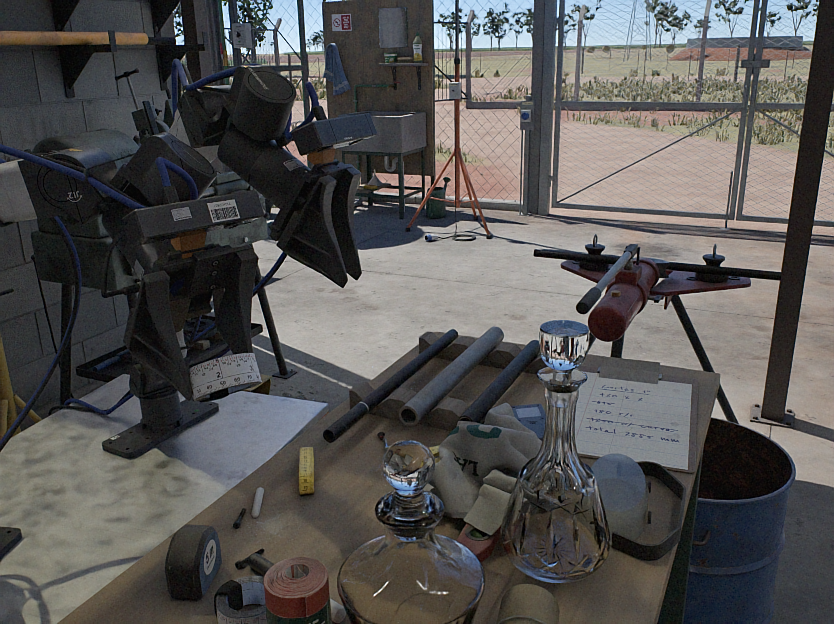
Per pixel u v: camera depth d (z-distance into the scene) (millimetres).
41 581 916
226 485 1111
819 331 3841
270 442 1231
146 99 3497
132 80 3409
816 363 3460
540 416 1152
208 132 861
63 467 1169
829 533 2263
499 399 1280
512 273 4938
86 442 1244
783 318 2809
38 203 734
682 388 1298
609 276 1892
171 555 809
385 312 4253
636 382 1325
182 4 3549
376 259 5337
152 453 1205
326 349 3742
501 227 6212
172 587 813
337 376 3428
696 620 1615
